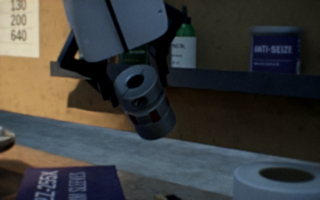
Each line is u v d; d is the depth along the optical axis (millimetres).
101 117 1037
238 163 4340
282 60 676
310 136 747
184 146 5019
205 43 850
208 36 844
